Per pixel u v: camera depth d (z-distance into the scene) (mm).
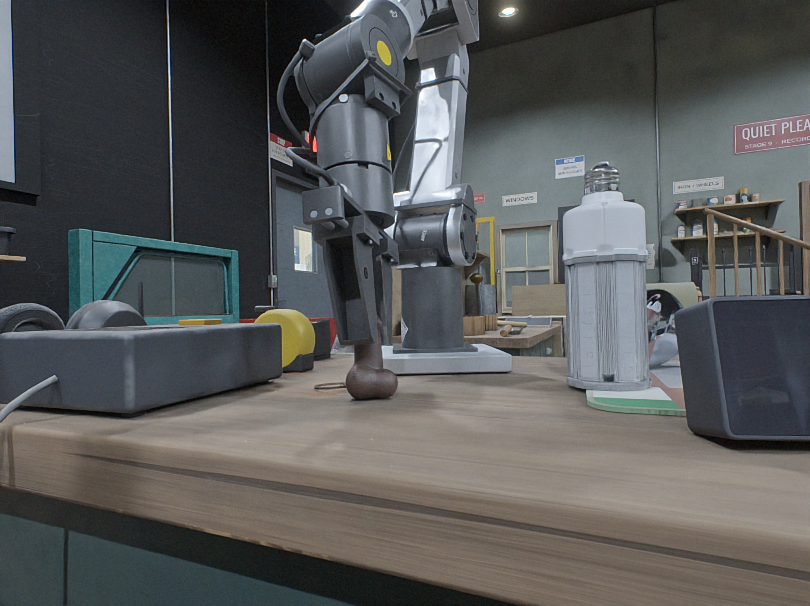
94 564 335
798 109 5210
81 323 462
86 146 2977
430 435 244
